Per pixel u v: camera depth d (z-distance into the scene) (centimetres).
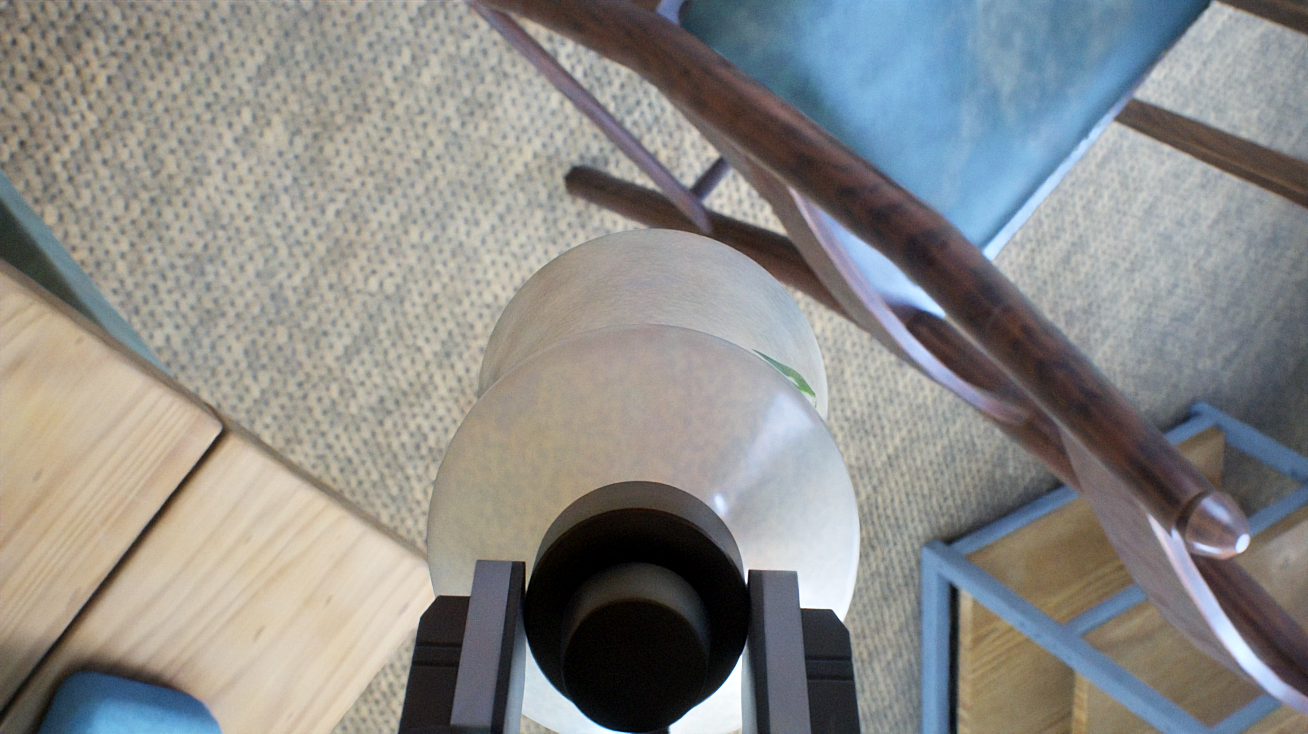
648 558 24.8
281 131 144.9
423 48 149.2
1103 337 214.4
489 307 163.2
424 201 155.1
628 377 27.2
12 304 56.0
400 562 68.7
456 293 160.6
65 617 61.4
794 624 24.2
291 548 65.6
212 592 64.4
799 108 113.8
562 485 26.7
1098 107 128.1
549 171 161.0
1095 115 128.4
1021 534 211.2
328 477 160.6
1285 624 102.3
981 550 209.2
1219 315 226.2
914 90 117.7
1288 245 229.0
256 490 63.8
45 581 60.5
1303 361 241.6
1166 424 228.8
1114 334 215.4
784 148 93.0
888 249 86.3
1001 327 79.3
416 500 167.1
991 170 124.1
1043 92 124.4
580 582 24.9
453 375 163.9
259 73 141.8
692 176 170.3
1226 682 212.8
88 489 60.1
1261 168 171.3
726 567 24.9
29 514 59.2
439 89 151.6
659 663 22.9
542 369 27.5
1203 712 212.5
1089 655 190.9
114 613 62.5
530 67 155.7
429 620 24.6
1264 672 86.3
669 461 26.6
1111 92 128.2
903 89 117.1
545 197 161.9
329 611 67.7
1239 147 174.1
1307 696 91.7
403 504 166.4
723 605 25.0
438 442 165.9
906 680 219.1
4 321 56.1
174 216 142.5
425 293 158.8
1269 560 207.2
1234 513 69.0
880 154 118.2
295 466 66.2
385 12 145.9
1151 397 224.7
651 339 27.5
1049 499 215.8
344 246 152.4
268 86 142.7
